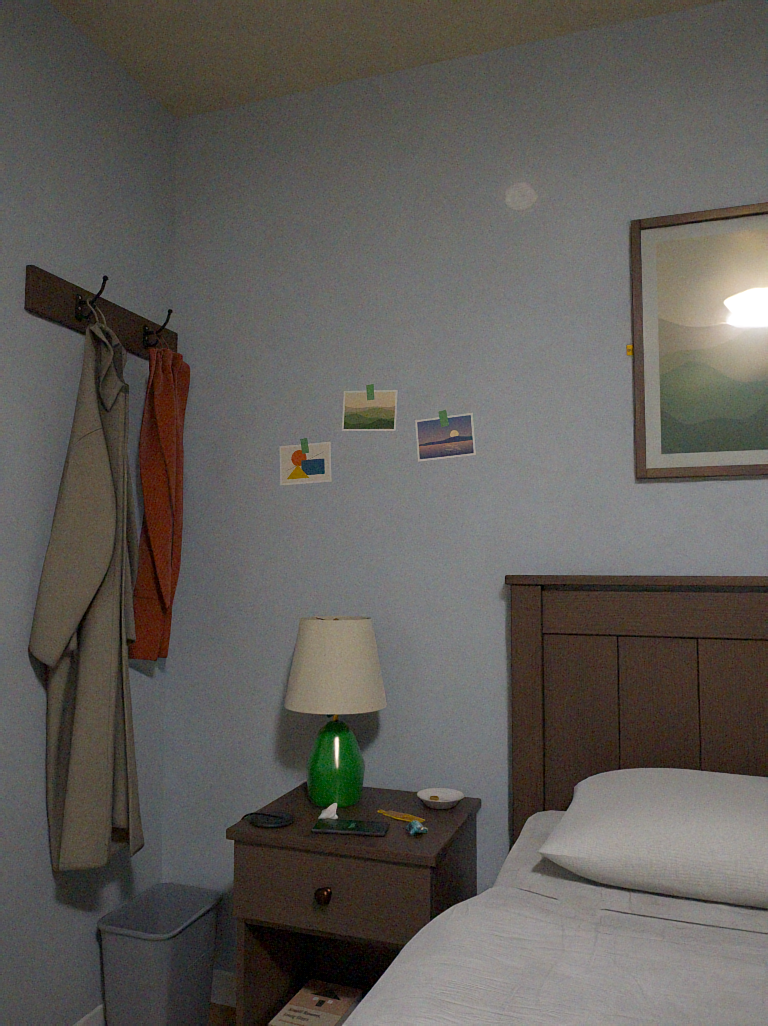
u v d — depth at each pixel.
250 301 2.200
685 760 1.702
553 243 1.926
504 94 1.994
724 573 1.748
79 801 1.686
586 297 1.891
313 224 2.150
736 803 1.313
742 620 1.676
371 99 2.117
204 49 2.011
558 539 1.874
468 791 1.905
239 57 2.043
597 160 1.904
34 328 1.775
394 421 2.031
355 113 2.131
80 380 1.819
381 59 2.051
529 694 1.808
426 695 1.956
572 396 1.886
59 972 1.800
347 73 2.110
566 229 1.918
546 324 1.919
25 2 1.768
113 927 1.835
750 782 1.422
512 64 1.992
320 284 2.131
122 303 2.069
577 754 1.778
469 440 1.961
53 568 1.713
